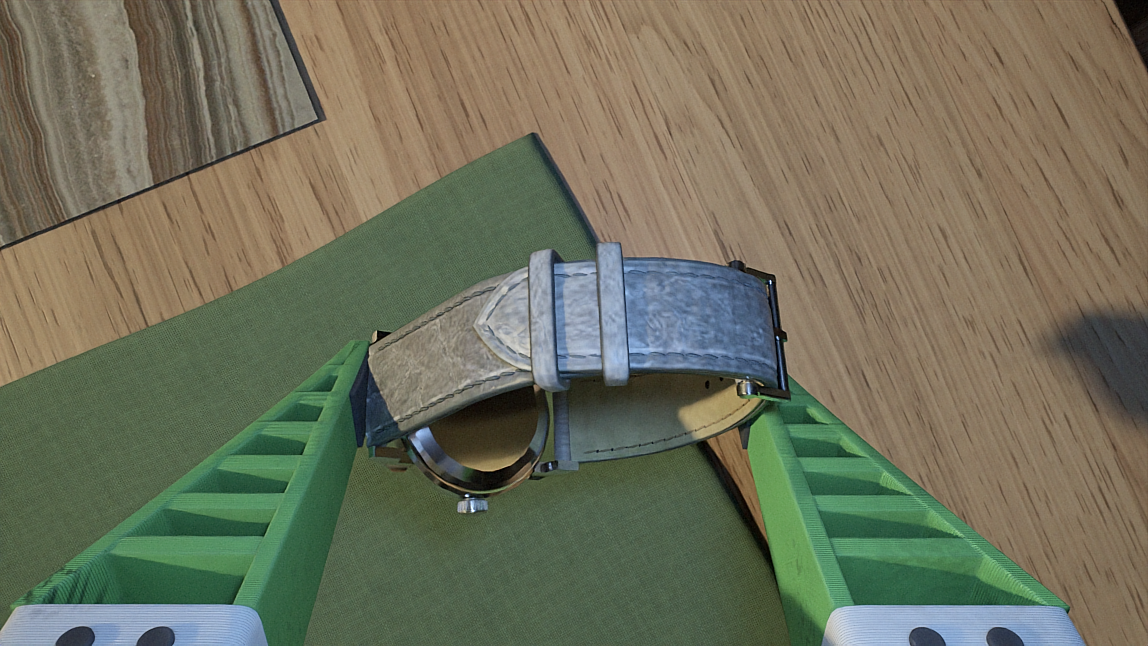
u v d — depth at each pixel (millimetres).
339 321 290
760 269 295
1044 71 302
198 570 124
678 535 286
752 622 284
